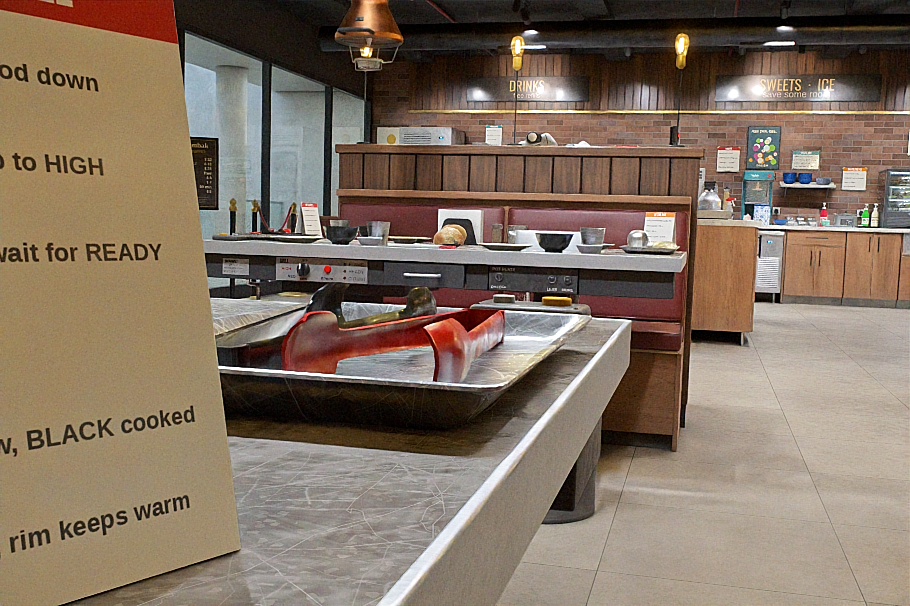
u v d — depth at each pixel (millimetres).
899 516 2829
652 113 12085
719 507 2865
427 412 359
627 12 9796
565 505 666
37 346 196
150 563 210
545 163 4040
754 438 3836
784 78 11637
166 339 220
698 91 11912
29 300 196
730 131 11875
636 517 2741
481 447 343
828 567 2378
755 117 11791
